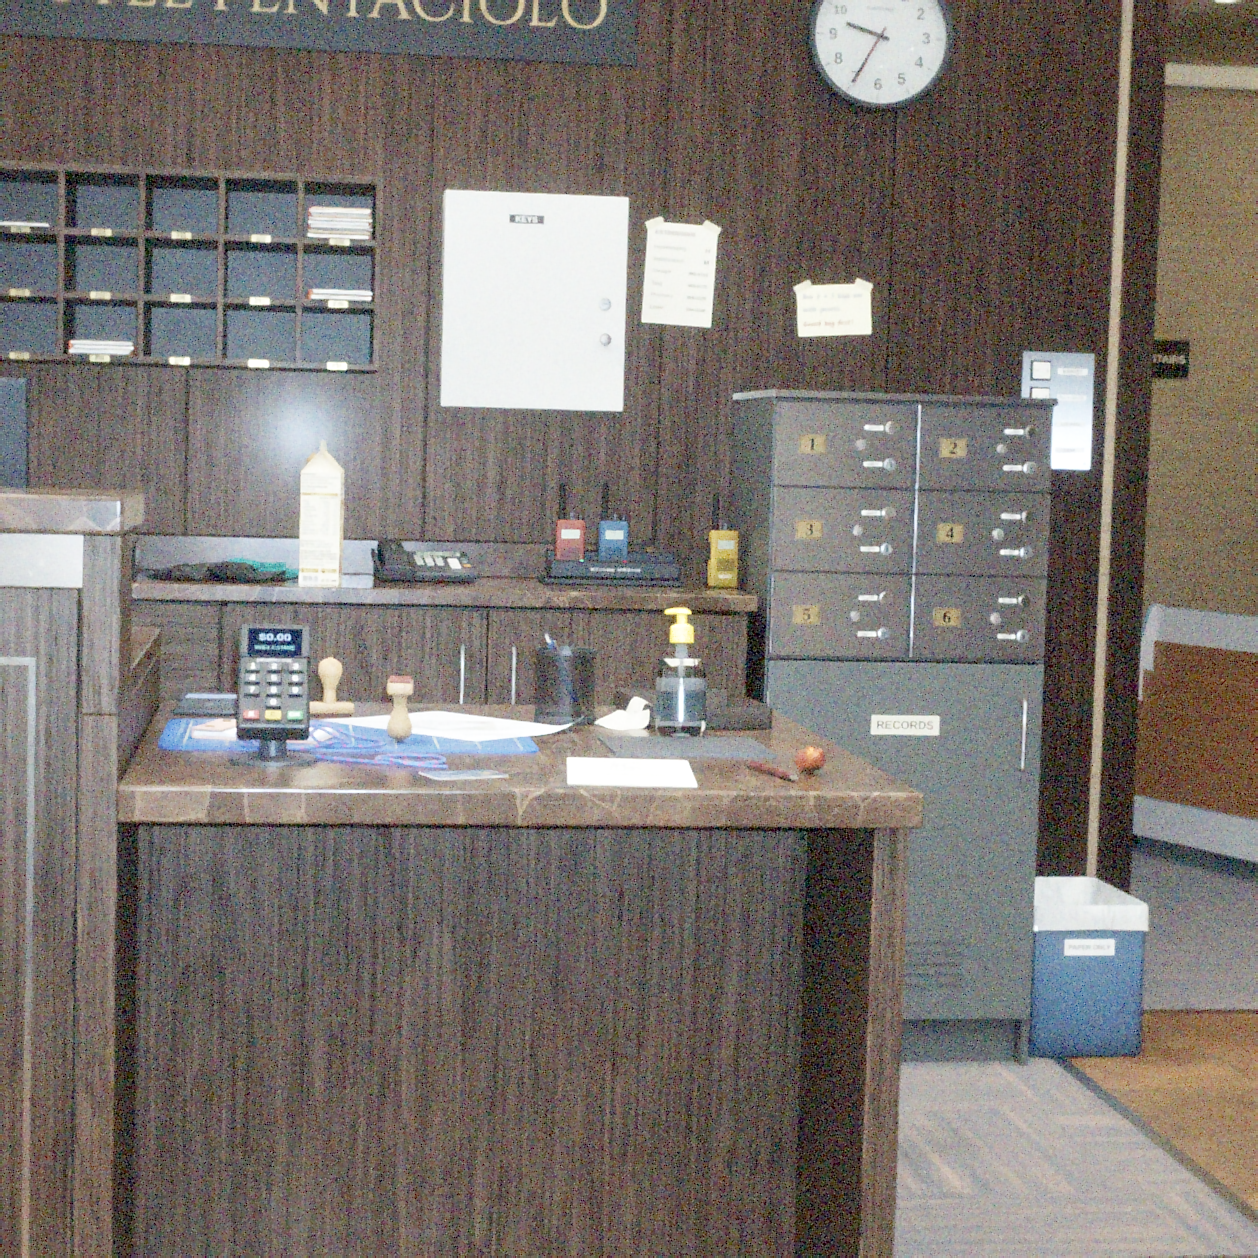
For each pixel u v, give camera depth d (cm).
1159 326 784.2
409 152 491.1
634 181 497.4
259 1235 302.8
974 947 473.3
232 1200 302.1
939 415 464.8
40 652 263.4
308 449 492.7
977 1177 402.8
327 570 458.3
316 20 486.1
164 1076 299.9
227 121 486.0
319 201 488.6
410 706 343.7
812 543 463.4
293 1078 302.0
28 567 262.0
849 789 270.7
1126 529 517.4
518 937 304.4
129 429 487.9
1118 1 507.7
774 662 464.1
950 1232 373.7
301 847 300.0
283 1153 302.5
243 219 486.9
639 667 458.8
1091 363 511.7
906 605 466.6
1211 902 663.5
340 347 491.2
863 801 268.7
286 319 489.4
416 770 276.3
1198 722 728.8
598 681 458.0
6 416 290.9
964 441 465.6
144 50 482.9
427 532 497.1
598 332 490.0
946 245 506.7
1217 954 592.9
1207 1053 492.5
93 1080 263.9
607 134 496.0
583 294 489.1
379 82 489.3
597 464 500.6
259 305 466.3
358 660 451.9
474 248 485.6
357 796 261.4
